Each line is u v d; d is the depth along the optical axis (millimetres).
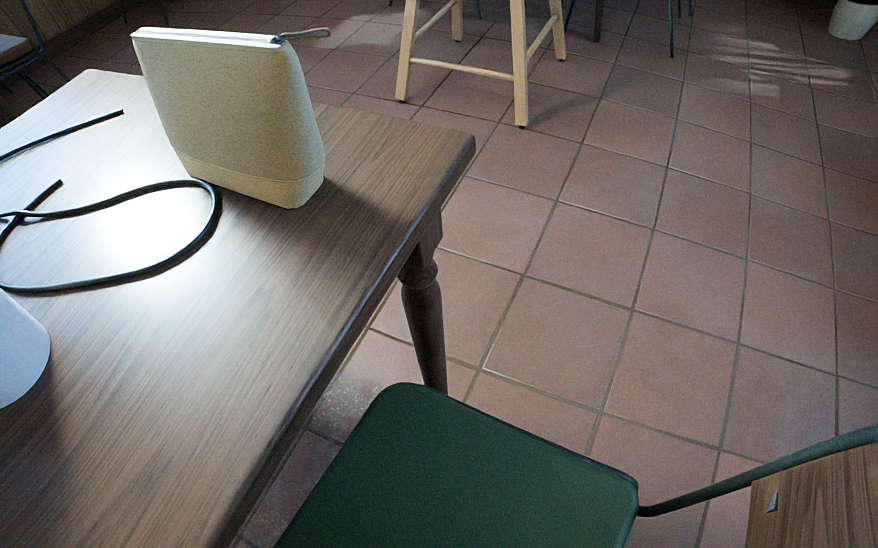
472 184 1638
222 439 378
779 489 384
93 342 442
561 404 1167
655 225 1487
